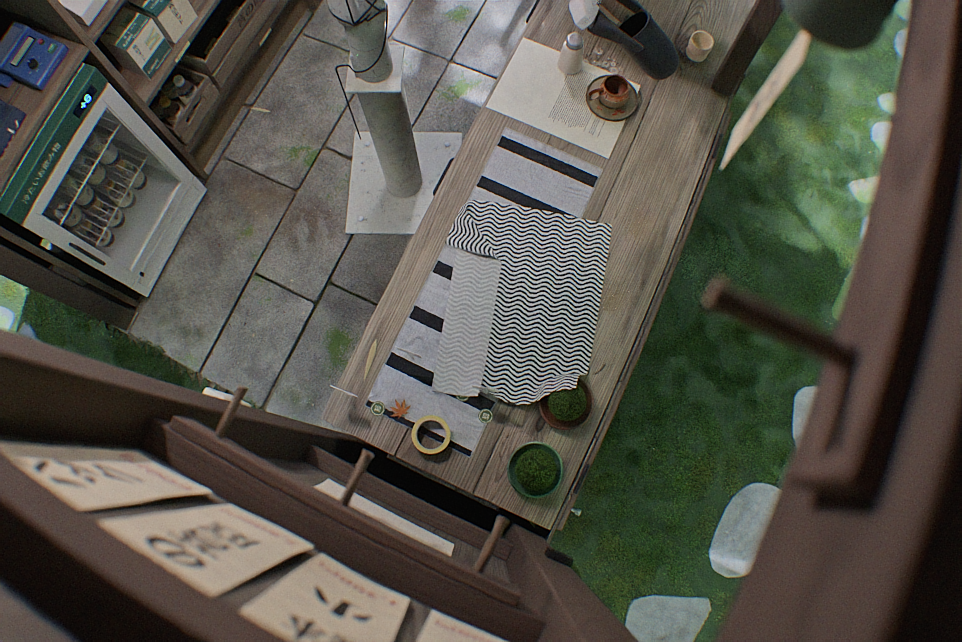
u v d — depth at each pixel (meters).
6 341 0.405
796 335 0.198
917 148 0.206
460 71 2.497
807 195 2.359
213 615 0.233
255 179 2.416
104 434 0.520
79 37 1.506
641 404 2.203
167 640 0.210
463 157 1.506
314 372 2.252
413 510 1.142
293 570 0.463
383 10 1.373
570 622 0.470
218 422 0.749
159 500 0.456
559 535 2.114
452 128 2.443
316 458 1.165
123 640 0.210
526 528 1.392
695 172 1.488
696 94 1.534
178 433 0.585
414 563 0.555
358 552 0.558
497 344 1.407
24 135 1.492
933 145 0.194
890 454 0.172
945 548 0.143
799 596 0.186
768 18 1.232
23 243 1.633
